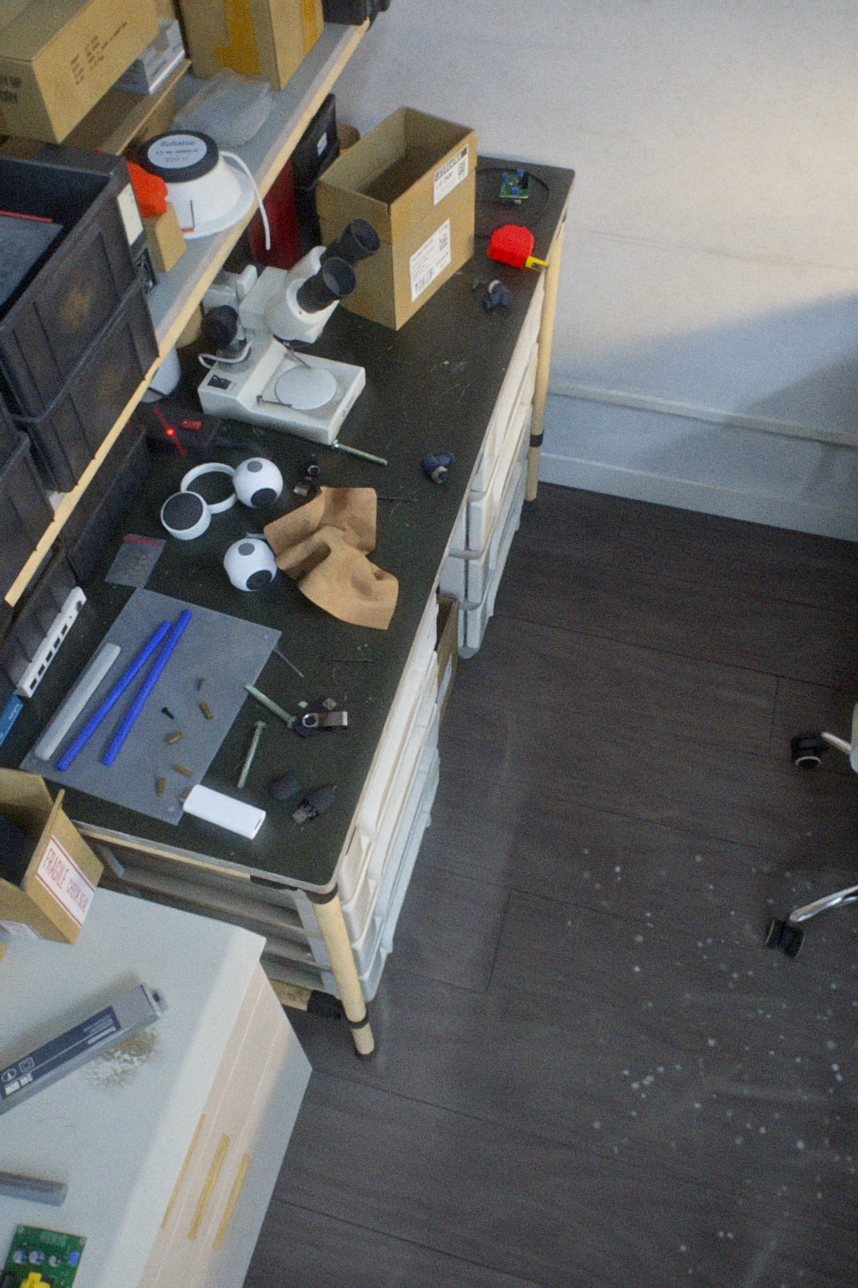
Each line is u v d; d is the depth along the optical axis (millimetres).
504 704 1992
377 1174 1548
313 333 1220
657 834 1840
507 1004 1682
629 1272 1474
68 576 1166
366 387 1402
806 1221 1505
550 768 1915
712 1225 1504
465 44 1592
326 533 1140
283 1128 1494
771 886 1783
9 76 928
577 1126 1580
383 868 1467
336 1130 1583
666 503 2257
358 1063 1636
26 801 1001
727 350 1911
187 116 1259
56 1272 918
